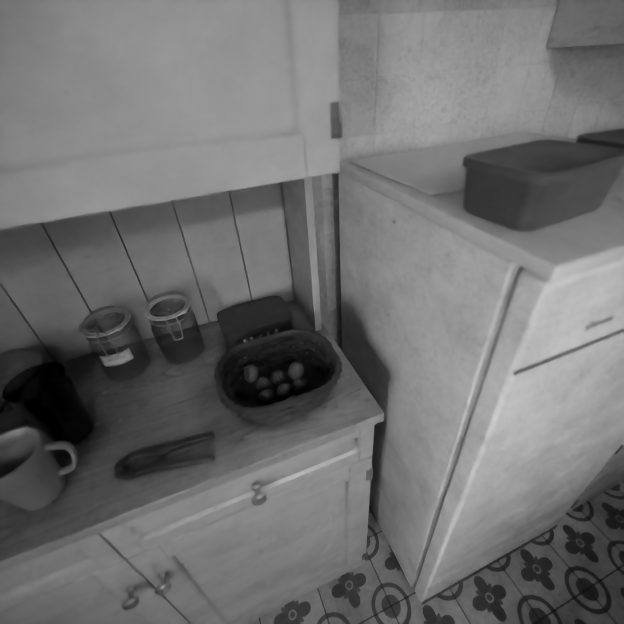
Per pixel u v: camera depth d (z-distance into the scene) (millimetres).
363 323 887
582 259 368
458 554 882
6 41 332
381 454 1026
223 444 616
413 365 700
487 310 467
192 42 383
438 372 620
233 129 444
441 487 727
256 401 681
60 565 566
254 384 693
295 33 409
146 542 609
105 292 771
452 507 705
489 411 518
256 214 803
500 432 546
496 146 783
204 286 852
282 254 885
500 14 778
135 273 774
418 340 655
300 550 889
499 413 507
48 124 376
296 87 441
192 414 674
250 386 713
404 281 646
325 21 413
